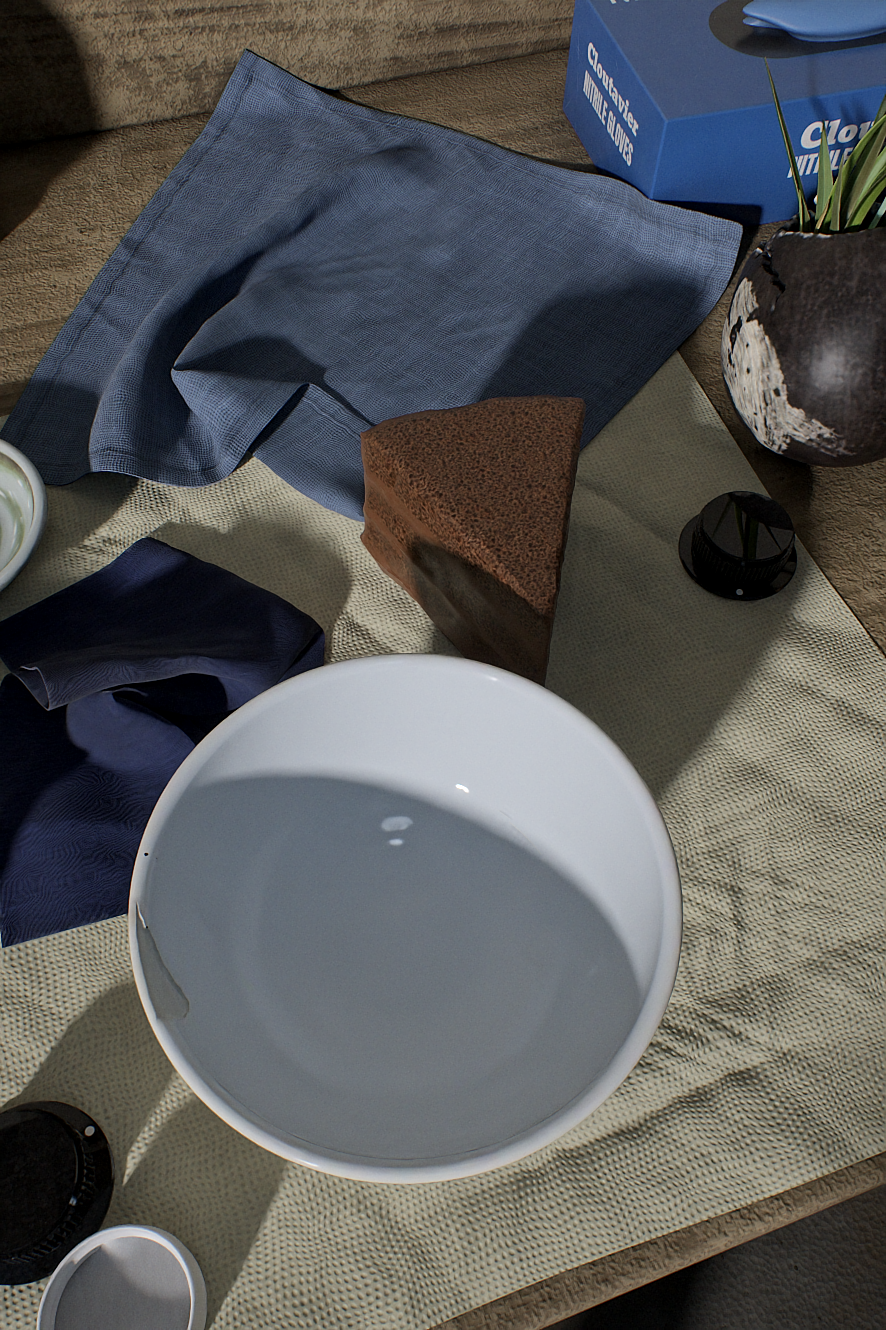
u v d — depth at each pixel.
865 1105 0.340
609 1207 0.323
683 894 0.374
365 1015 0.319
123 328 0.516
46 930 0.362
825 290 0.420
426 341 0.515
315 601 0.436
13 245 0.547
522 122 0.612
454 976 0.326
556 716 0.317
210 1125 0.332
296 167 0.584
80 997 0.352
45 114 0.580
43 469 0.468
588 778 0.318
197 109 0.604
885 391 0.424
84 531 0.452
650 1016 0.269
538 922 0.329
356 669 0.321
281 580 0.441
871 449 0.446
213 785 0.312
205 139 0.595
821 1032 0.351
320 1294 0.310
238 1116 0.255
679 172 0.528
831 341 0.419
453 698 0.330
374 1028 0.317
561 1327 1.071
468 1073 0.305
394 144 0.595
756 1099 0.340
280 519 0.458
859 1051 0.348
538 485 0.379
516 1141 0.253
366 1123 0.286
